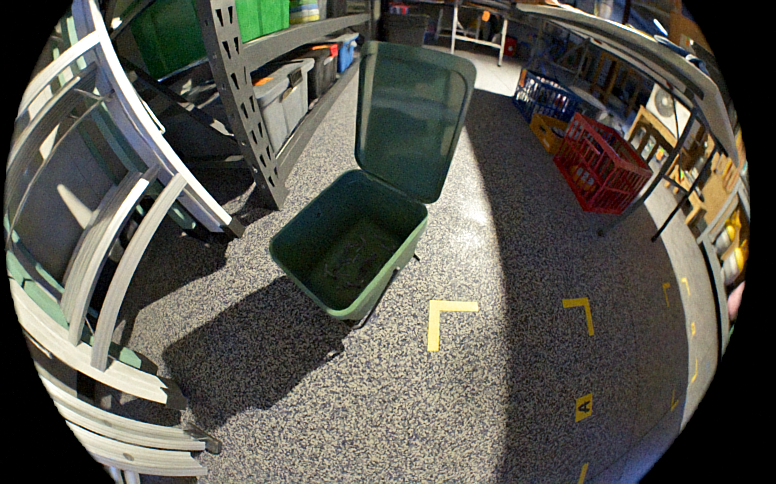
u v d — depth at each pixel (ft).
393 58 0.951
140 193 0.947
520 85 3.805
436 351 1.395
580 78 11.223
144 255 1.760
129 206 0.863
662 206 2.364
